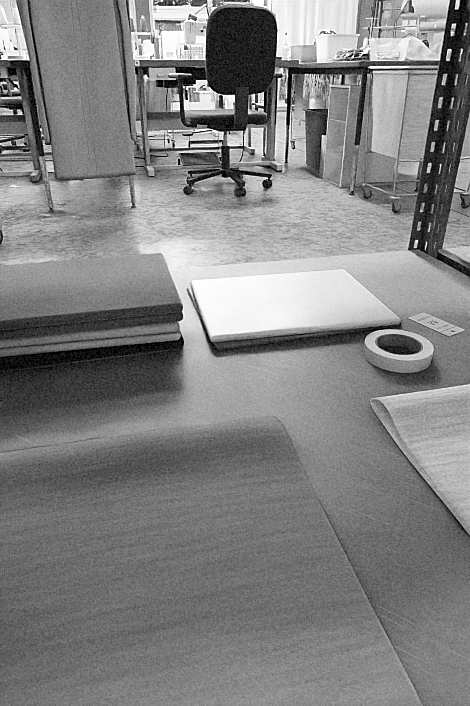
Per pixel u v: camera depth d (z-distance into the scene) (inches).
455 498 23.26
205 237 95.53
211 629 17.79
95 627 17.86
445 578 19.99
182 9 426.37
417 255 54.91
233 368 34.14
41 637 17.55
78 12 89.68
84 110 96.72
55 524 21.92
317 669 16.57
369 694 15.93
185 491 23.61
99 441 25.61
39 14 87.09
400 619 18.50
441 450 26.18
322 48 141.59
